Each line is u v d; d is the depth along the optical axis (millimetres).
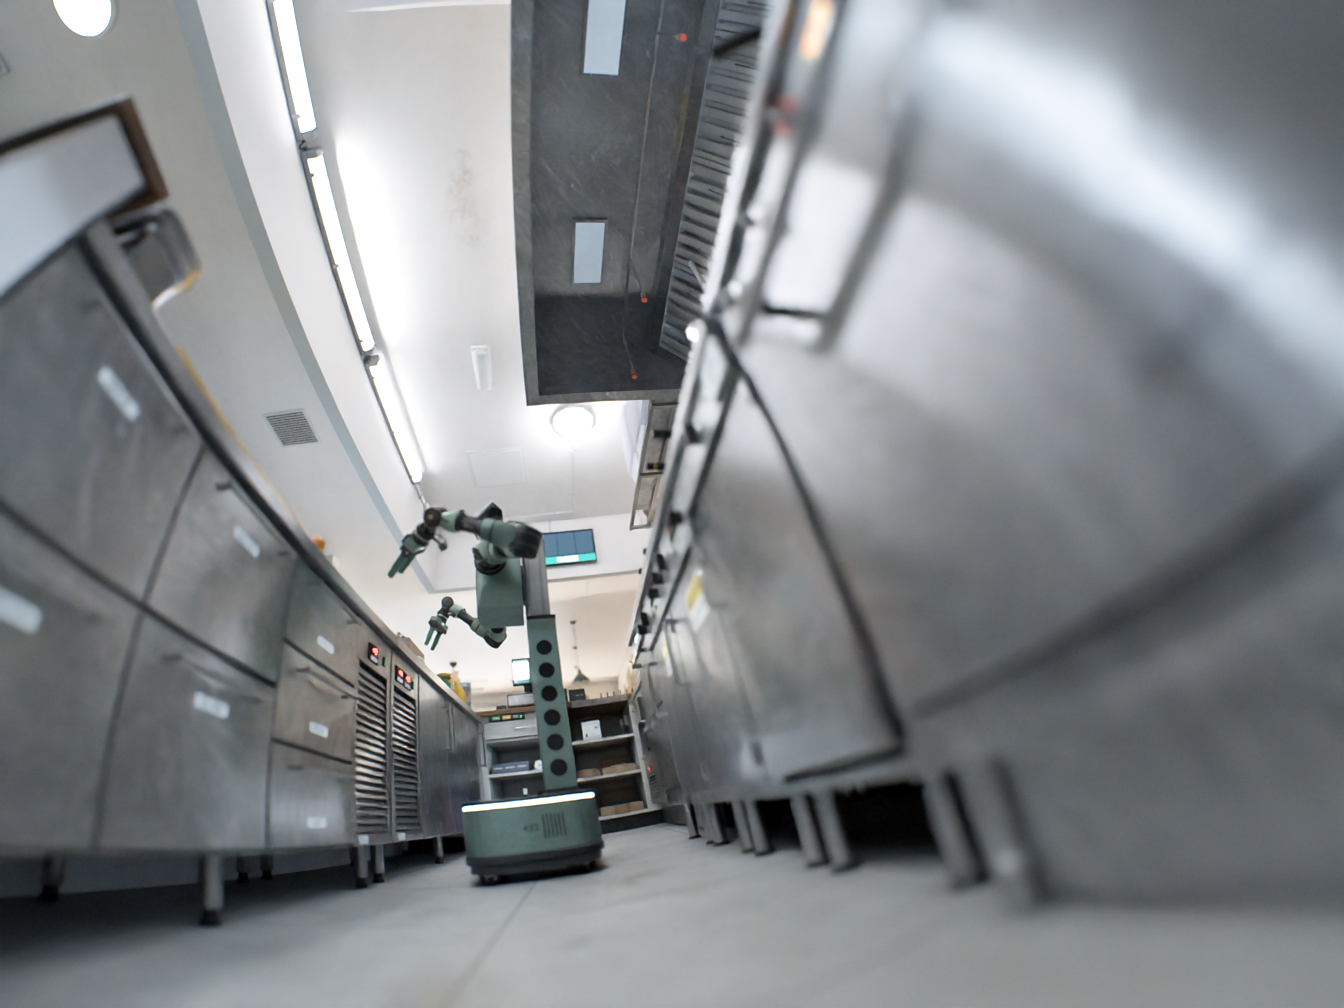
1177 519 157
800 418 529
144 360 468
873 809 1097
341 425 2158
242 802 615
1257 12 64
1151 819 189
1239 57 78
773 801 2324
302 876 1245
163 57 924
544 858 1155
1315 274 81
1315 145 67
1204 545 144
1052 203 194
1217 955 104
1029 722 265
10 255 237
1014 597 265
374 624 1442
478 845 1149
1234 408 125
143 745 429
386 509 2786
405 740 1591
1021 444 252
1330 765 97
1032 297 225
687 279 2052
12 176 215
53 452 338
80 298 358
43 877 398
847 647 501
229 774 604
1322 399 88
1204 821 155
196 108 1139
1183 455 152
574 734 3539
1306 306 87
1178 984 105
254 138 1093
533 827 1204
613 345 2486
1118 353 179
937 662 339
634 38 1285
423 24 1237
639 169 1709
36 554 308
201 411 635
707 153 1581
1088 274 186
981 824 340
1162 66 108
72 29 662
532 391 2083
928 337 320
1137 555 180
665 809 2719
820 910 463
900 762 435
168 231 507
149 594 503
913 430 352
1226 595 142
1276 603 117
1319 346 86
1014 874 274
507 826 1189
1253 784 132
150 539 517
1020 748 270
